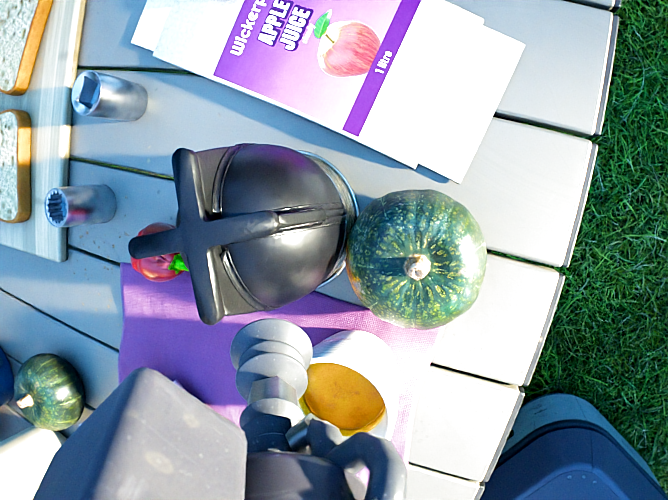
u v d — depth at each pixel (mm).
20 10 282
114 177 299
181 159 157
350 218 233
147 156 286
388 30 213
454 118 217
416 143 224
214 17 244
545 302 219
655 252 762
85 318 333
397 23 211
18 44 287
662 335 777
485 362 235
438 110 218
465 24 205
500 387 234
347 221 226
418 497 261
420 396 250
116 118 266
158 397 53
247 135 260
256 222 150
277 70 236
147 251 167
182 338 300
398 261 193
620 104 740
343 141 242
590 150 200
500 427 237
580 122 199
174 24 258
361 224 205
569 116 200
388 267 194
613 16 184
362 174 241
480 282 196
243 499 52
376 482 60
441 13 206
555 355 863
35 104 305
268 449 84
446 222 187
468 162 218
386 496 58
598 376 837
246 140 260
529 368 228
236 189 174
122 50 281
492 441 240
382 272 195
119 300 315
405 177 234
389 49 215
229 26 241
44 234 320
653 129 727
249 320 278
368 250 197
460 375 242
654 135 724
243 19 237
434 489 257
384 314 205
